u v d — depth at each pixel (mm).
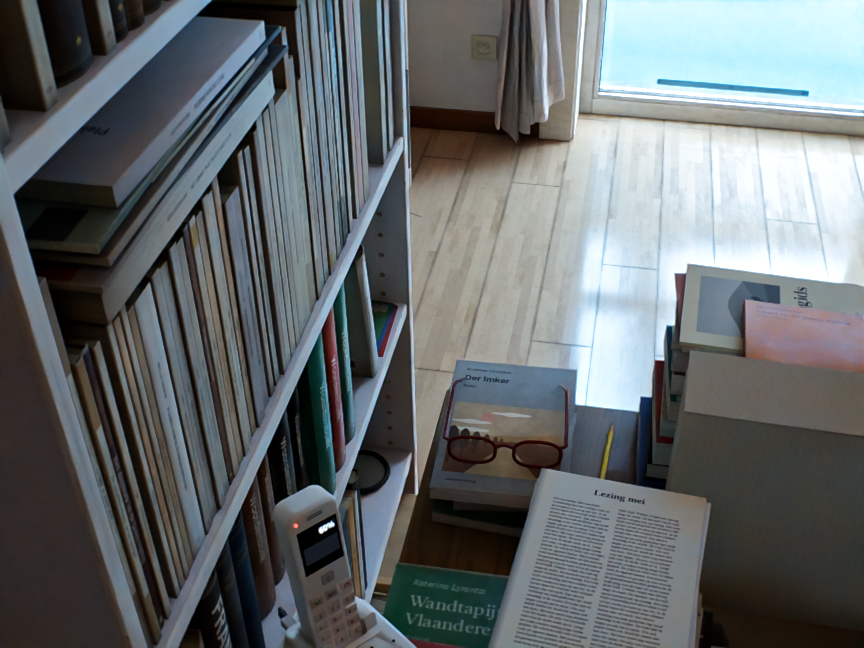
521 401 1265
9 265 471
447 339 2657
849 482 966
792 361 1004
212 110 694
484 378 1299
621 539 889
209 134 686
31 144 484
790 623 1093
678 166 3348
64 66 523
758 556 1050
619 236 3027
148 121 630
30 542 598
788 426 942
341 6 995
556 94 3345
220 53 709
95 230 562
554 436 1216
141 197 611
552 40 3220
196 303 719
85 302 579
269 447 991
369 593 1408
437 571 1108
